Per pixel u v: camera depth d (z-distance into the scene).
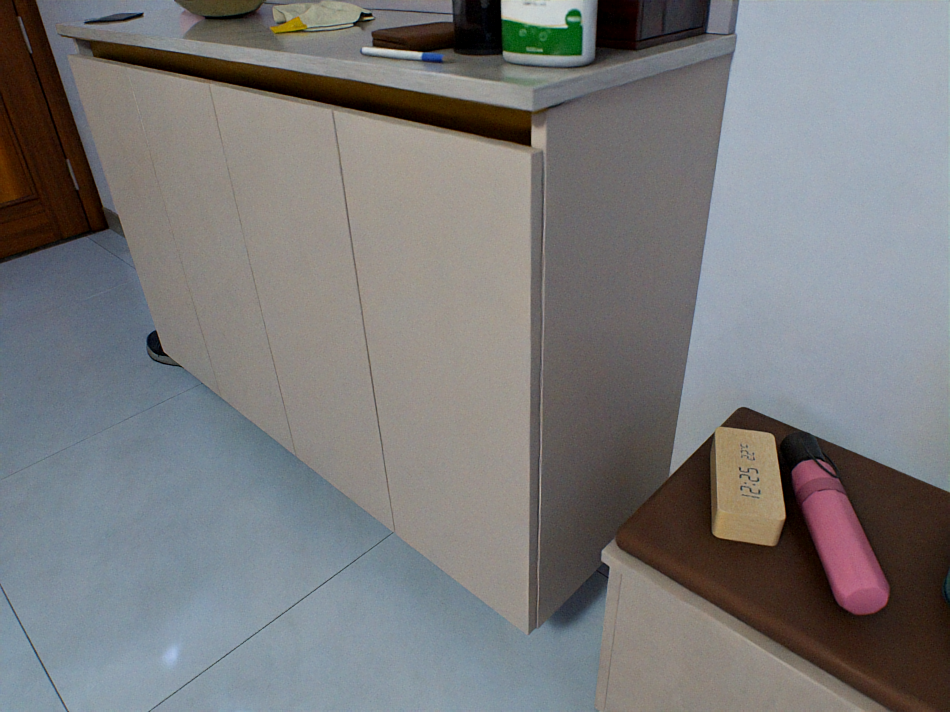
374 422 1.038
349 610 1.205
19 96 2.458
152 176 1.256
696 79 0.767
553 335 0.737
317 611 1.206
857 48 0.714
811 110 0.774
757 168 0.847
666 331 0.953
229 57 0.882
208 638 1.164
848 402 0.892
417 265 0.792
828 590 0.684
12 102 2.449
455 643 1.142
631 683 0.892
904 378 0.827
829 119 0.764
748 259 0.908
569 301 0.736
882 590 0.626
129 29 1.104
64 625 1.193
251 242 1.075
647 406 0.998
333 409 1.123
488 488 0.889
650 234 0.817
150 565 1.305
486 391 0.801
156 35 1.008
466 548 1.003
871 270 0.802
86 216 2.787
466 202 0.688
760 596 0.682
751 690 0.733
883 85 0.712
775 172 0.833
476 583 1.028
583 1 0.601
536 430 0.787
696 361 1.039
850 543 0.666
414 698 1.062
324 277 0.957
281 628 1.178
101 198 2.784
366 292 0.896
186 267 1.328
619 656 0.885
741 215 0.889
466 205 0.690
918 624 0.645
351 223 0.852
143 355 1.965
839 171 0.780
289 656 1.131
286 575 1.276
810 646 0.637
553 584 0.980
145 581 1.272
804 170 0.808
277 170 0.925
